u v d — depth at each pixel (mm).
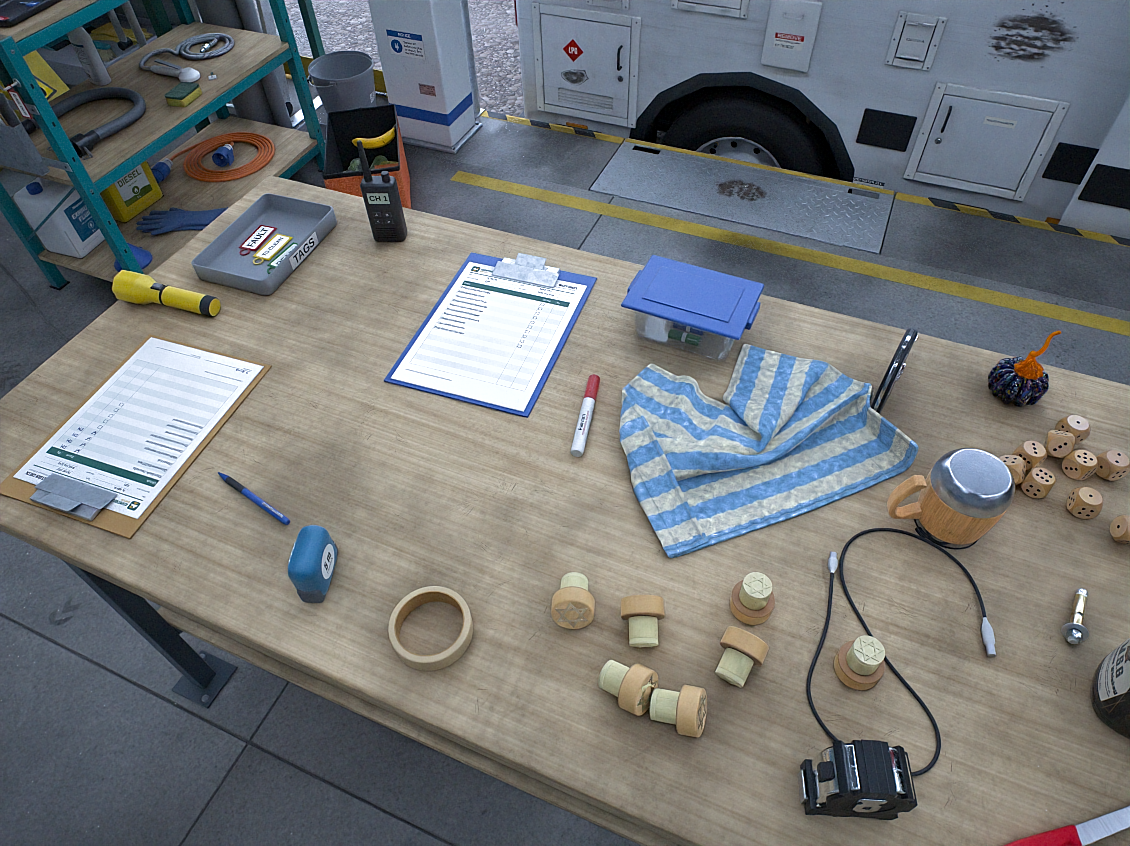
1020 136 2560
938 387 1078
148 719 1598
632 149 3008
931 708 788
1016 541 914
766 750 766
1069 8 2263
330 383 1115
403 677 826
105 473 1013
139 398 1101
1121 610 852
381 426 1059
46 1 1859
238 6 2685
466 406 1079
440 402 1085
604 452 1019
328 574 882
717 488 971
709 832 719
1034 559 897
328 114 2752
